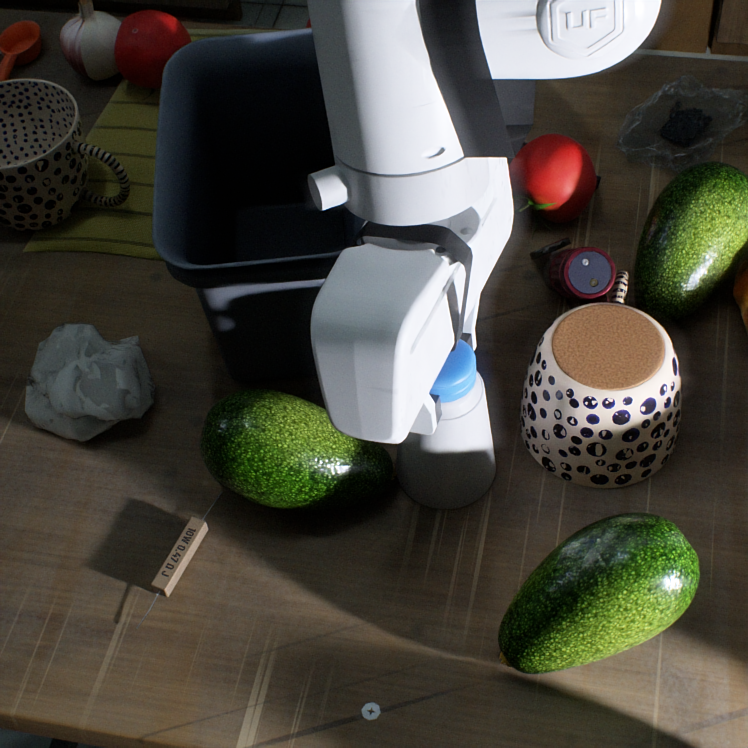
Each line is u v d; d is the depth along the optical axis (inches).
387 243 25.16
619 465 29.30
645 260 32.27
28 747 61.57
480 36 20.85
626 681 26.87
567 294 31.19
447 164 23.17
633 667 27.06
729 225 31.67
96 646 28.24
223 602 28.73
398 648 27.71
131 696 27.41
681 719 26.26
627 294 33.82
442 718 26.62
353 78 22.01
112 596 29.02
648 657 27.19
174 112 31.57
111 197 36.55
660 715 26.35
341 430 24.28
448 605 28.30
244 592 28.85
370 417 23.75
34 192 35.06
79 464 31.46
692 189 31.92
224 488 30.71
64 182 35.52
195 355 33.48
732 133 37.59
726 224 31.65
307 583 28.89
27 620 28.77
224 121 34.34
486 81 21.59
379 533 29.61
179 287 35.10
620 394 28.07
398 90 21.93
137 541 29.92
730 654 27.10
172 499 30.61
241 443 28.03
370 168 23.14
